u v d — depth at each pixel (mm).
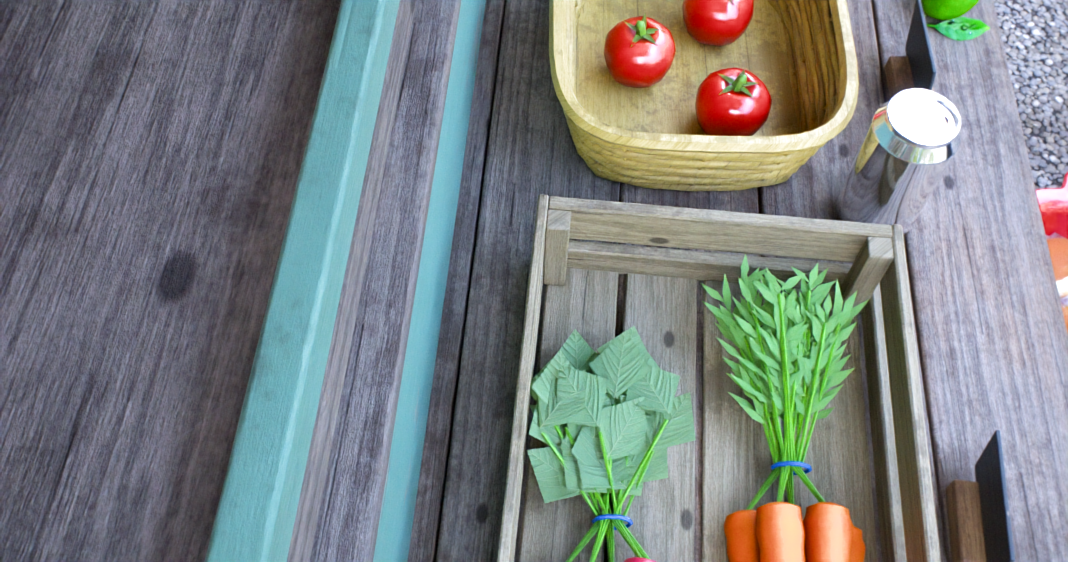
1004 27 2082
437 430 760
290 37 285
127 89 275
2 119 269
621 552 706
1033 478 742
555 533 713
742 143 781
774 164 825
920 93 770
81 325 237
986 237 851
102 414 226
